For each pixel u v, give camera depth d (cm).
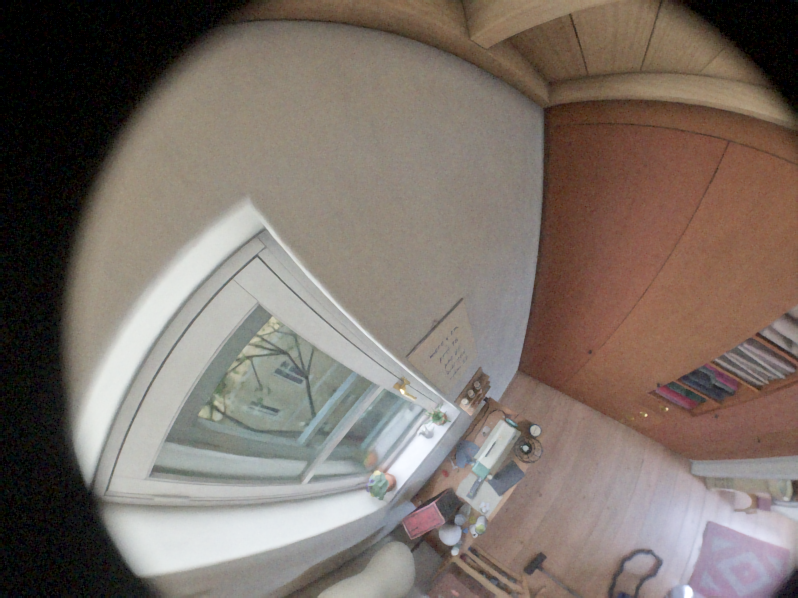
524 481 132.6
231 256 10.7
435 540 108.7
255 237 12.5
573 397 162.7
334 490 44.1
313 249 12.6
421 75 7.6
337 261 15.4
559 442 146.8
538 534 96.6
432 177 18.7
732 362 30.1
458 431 97.1
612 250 49.9
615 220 41.0
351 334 34.3
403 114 10.3
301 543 19.9
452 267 32.2
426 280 28.3
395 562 47.2
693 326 39.3
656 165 19.6
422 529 55.1
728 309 24.0
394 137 11.7
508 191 34.3
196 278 6.6
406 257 22.9
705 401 50.7
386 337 26.5
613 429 135.1
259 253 14.0
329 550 31.4
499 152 24.8
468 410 76.3
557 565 72.3
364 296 20.3
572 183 41.2
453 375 53.7
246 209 6.3
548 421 163.5
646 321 57.5
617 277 56.1
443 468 100.6
